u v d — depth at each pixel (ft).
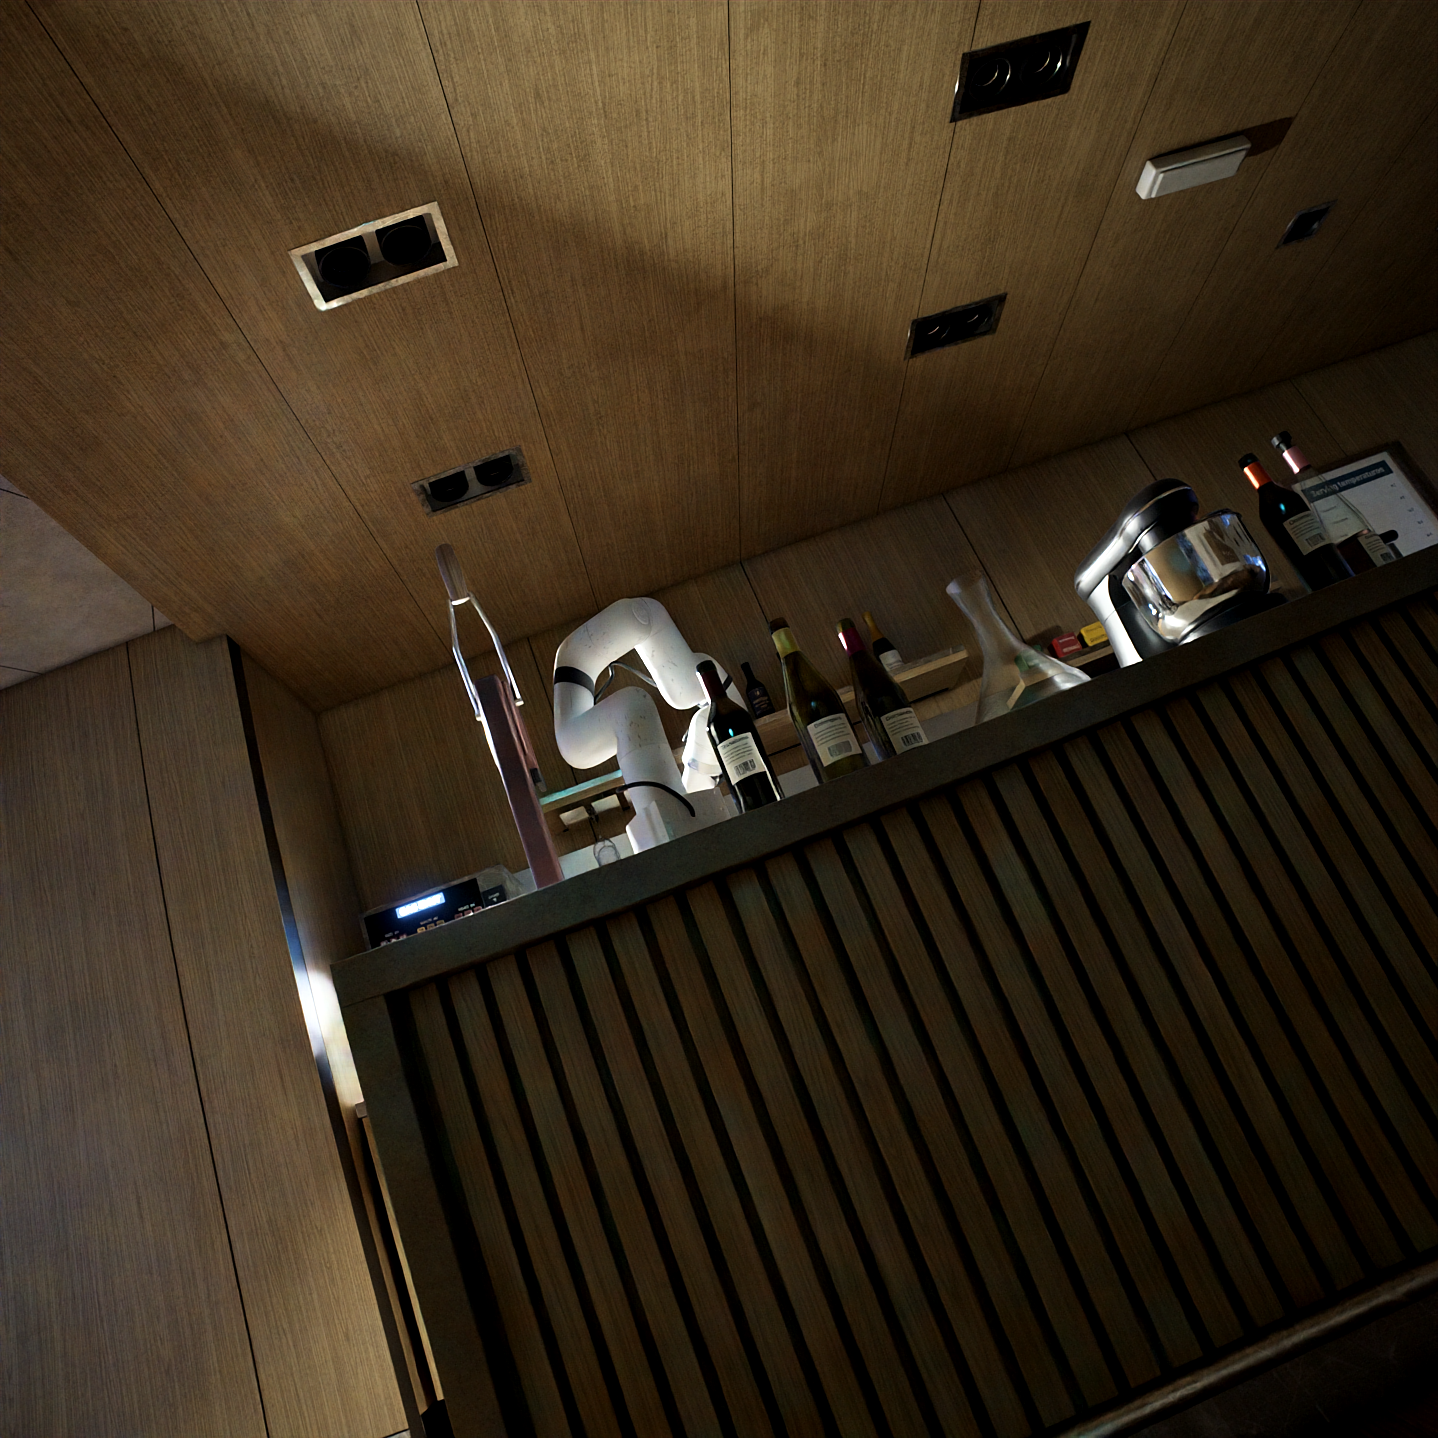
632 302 8.248
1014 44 7.088
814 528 12.970
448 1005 4.153
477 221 6.945
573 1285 3.647
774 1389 3.478
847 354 9.921
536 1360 3.548
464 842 11.827
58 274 6.031
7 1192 8.232
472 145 6.372
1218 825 4.280
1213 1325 3.477
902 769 4.249
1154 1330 3.505
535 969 4.116
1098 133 8.228
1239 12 7.521
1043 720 4.300
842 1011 3.995
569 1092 3.999
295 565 9.722
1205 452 13.429
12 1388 7.661
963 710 12.120
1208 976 3.962
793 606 12.795
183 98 5.385
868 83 7.008
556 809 10.930
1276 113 8.727
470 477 9.908
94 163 5.512
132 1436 7.494
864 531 13.165
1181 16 7.379
